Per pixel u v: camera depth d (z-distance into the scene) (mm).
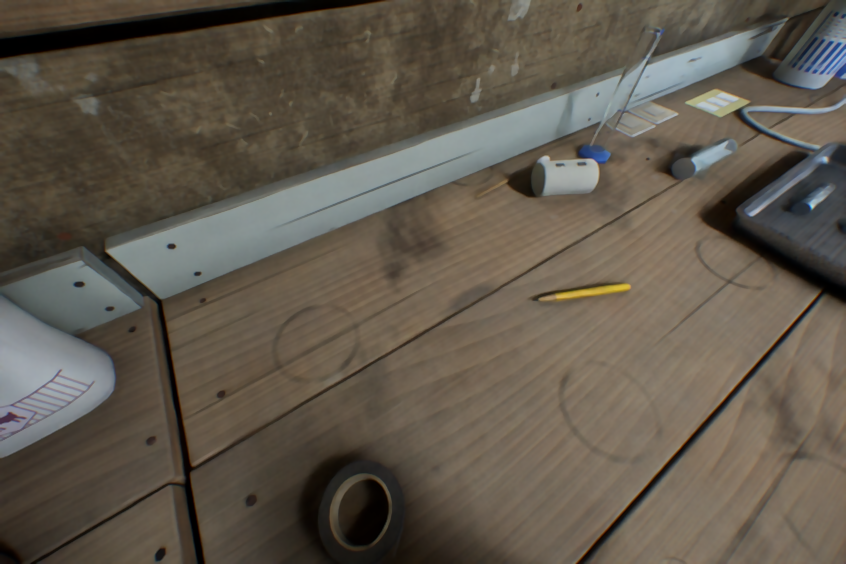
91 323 314
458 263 375
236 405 274
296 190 341
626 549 218
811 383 291
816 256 350
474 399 279
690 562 214
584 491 238
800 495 238
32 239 266
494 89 437
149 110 254
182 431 282
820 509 233
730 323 329
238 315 329
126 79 235
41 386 229
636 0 475
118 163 265
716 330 323
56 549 219
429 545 219
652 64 561
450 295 347
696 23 604
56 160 243
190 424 265
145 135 262
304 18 270
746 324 328
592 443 259
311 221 379
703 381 291
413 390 284
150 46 231
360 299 343
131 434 260
